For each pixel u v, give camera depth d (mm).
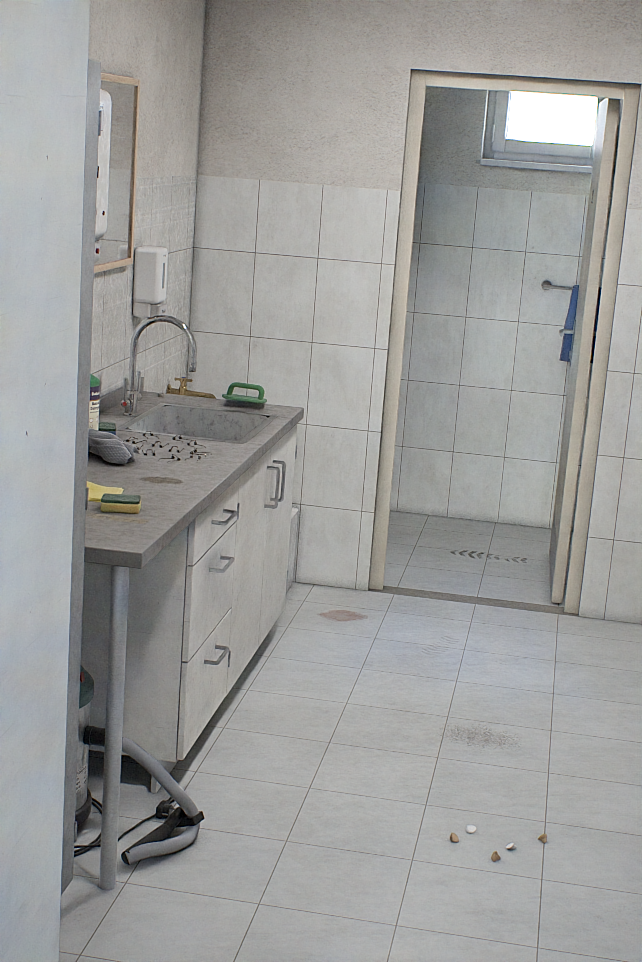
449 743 4477
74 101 1630
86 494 3137
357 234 5615
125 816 3855
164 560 3846
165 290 5069
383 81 5473
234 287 5746
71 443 1748
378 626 5503
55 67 1561
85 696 3632
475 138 6770
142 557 3266
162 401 5052
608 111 5471
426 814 3993
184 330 4670
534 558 6573
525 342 6935
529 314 6903
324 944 3315
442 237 6896
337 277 5665
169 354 5565
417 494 7190
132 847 3591
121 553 3269
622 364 5547
